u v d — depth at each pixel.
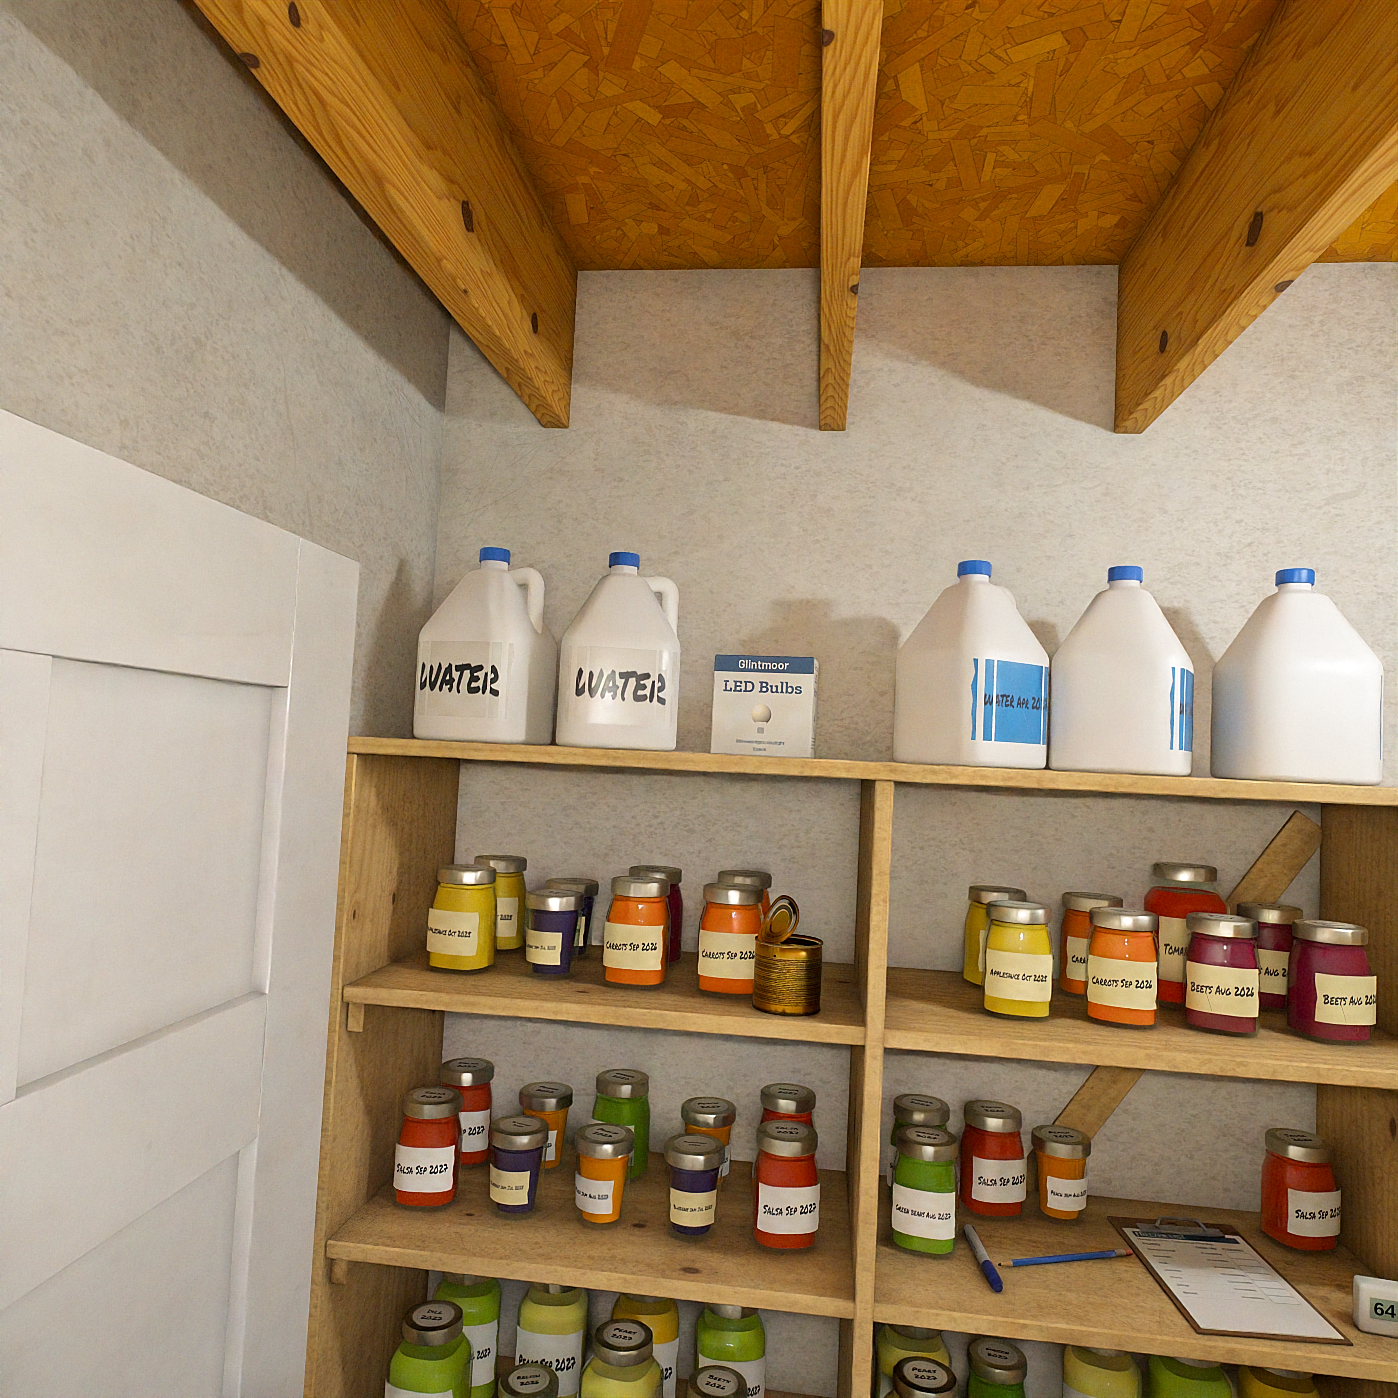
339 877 1.136
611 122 1.144
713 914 1.170
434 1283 1.440
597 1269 1.085
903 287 1.444
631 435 1.479
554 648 1.323
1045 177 1.209
